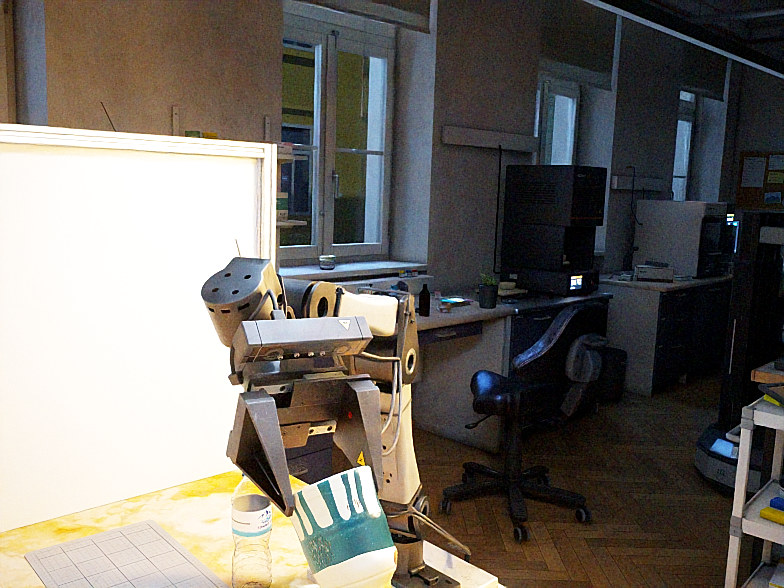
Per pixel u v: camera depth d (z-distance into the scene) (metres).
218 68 3.290
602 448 4.217
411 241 4.522
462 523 3.209
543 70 5.120
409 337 1.006
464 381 4.175
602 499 3.512
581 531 3.172
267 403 0.626
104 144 1.301
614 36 5.726
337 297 0.830
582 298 4.511
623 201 6.085
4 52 2.938
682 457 4.115
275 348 0.639
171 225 1.439
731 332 3.711
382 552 0.597
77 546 1.251
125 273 1.388
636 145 6.124
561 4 5.168
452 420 4.261
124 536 1.291
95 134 1.289
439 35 4.277
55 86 2.808
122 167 1.359
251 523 1.093
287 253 4.063
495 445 4.055
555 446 4.223
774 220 3.640
